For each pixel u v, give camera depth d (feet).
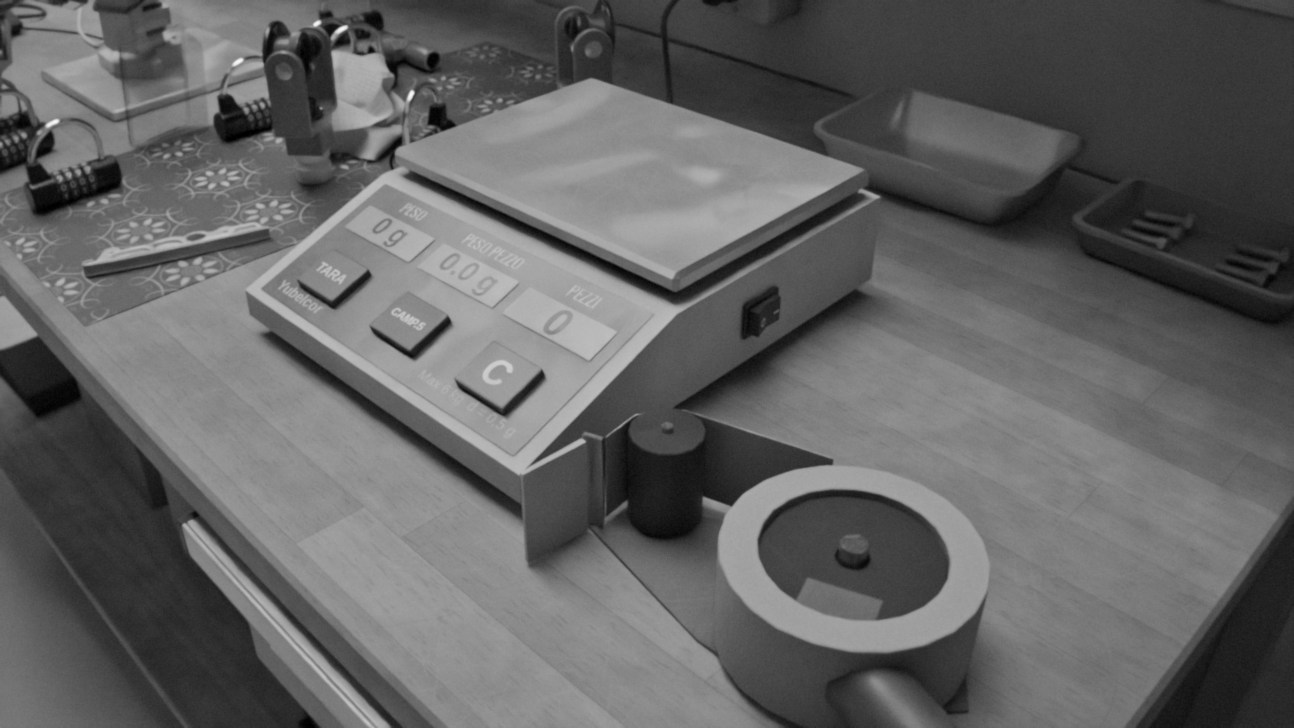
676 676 1.551
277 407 2.110
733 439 1.765
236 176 3.003
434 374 1.980
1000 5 2.957
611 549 1.765
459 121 3.296
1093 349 2.223
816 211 2.179
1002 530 1.783
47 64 3.887
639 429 1.747
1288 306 2.249
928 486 1.883
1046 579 1.685
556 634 1.622
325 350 2.119
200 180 2.988
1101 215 2.614
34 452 5.368
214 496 1.895
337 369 2.112
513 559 1.758
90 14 4.408
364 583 1.715
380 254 2.251
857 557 1.494
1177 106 2.693
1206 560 1.701
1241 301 2.299
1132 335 2.263
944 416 2.048
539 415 1.853
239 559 1.941
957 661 1.433
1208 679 3.073
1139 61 2.726
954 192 2.666
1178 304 2.363
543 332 1.980
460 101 3.434
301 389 2.159
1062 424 2.016
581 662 1.576
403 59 3.712
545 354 1.944
